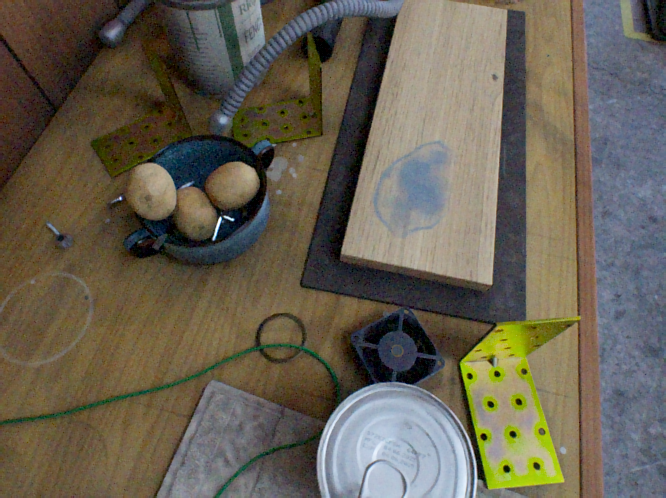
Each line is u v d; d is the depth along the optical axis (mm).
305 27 413
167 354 377
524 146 479
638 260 1413
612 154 1613
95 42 546
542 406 358
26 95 463
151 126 492
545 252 424
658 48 1886
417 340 364
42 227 435
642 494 1106
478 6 562
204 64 471
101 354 377
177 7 415
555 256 422
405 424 246
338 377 369
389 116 474
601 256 1419
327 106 511
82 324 389
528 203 450
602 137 1651
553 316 394
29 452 341
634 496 1104
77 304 398
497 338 315
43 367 371
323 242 424
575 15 591
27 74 463
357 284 404
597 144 1635
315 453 337
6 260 418
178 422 352
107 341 382
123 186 458
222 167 390
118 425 351
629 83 1785
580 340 384
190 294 403
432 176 436
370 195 426
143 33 570
